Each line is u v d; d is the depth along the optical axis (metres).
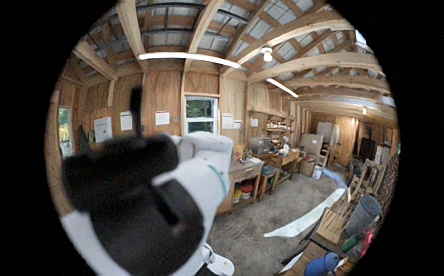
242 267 0.567
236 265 0.603
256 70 1.632
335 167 2.461
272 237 0.929
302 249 0.369
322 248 0.206
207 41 0.940
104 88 0.652
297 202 1.499
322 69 1.220
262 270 0.477
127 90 0.915
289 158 1.851
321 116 3.491
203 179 0.133
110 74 0.539
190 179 0.121
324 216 0.450
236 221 1.316
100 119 0.649
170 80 1.205
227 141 0.249
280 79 1.919
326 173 2.284
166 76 1.156
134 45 0.346
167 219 0.169
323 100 1.550
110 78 0.598
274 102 2.293
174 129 1.433
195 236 0.086
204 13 0.253
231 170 1.215
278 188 2.074
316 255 0.171
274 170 1.701
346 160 2.309
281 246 0.743
